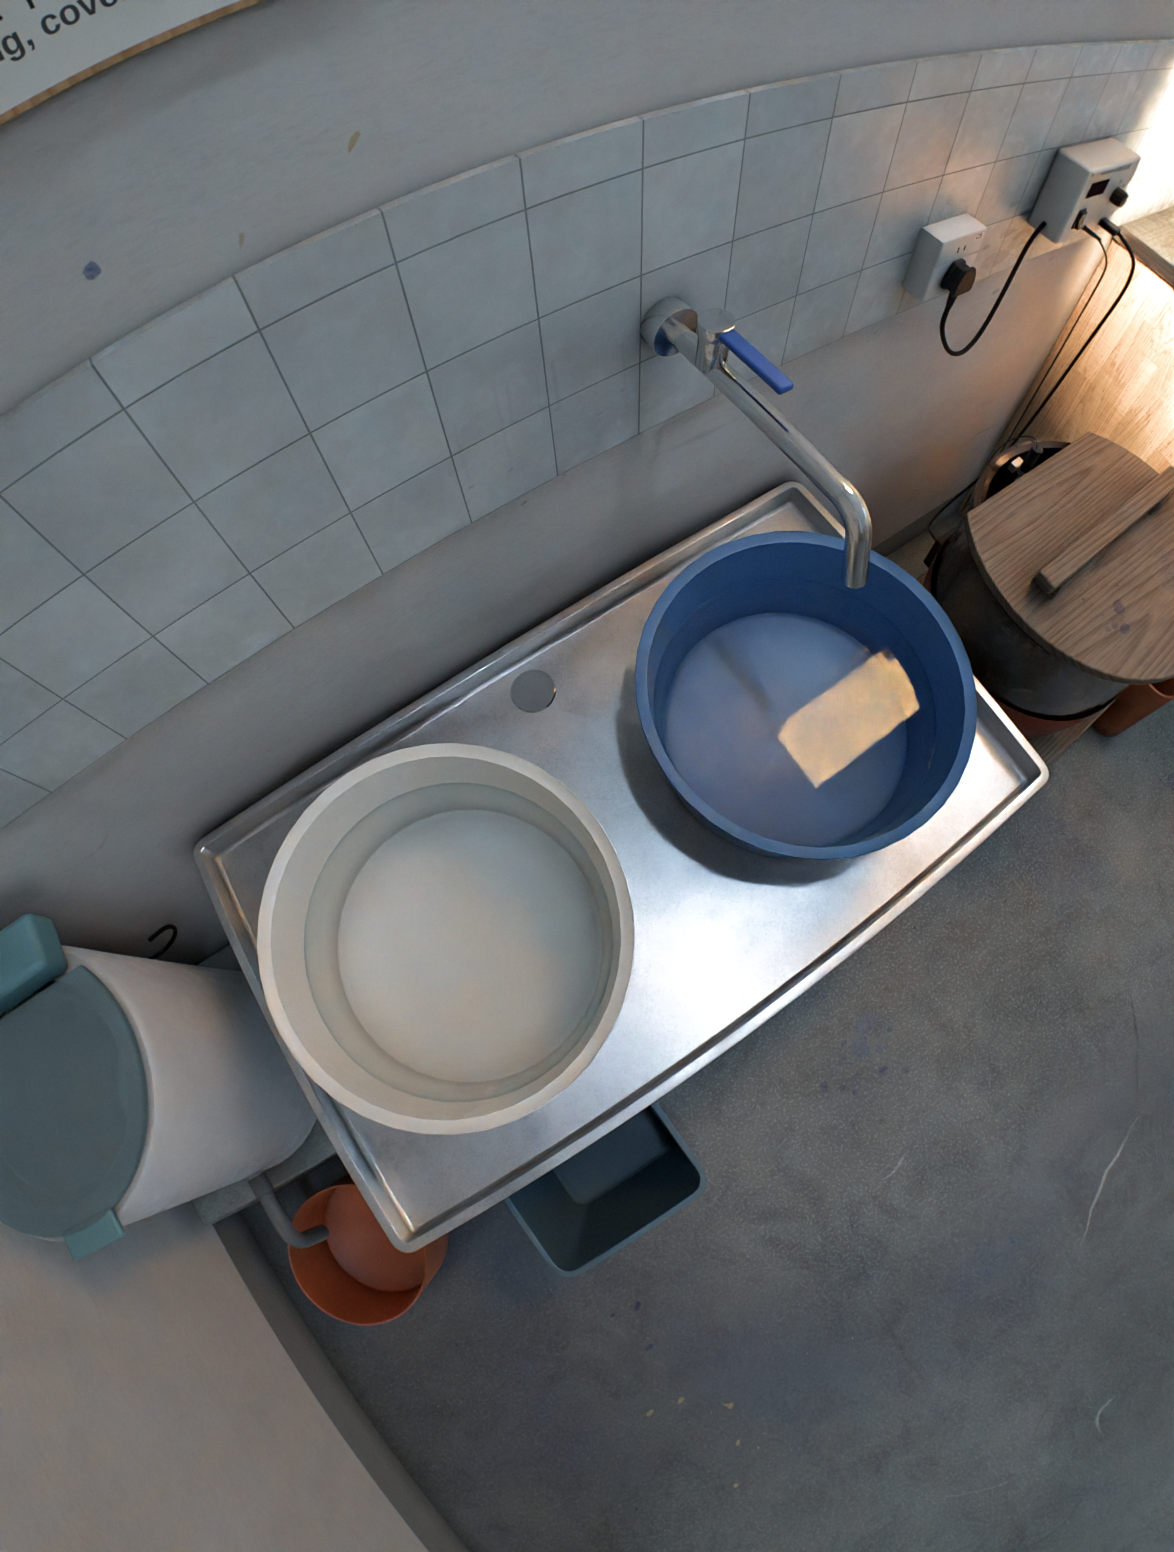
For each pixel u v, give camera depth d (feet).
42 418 1.163
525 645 3.103
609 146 1.452
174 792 2.469
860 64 1.594
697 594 2.829
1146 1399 3.213
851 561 1.888
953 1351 3.487
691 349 1.976
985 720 3.051
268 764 2.737
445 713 3.097
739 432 2.883
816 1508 3.107
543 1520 3.099
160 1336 2.523
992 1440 3.217
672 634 2.846
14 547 1.323
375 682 2.769
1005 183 2.349
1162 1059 4.132
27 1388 1.718
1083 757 4.973
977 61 1.728
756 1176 3.982
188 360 1.292
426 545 2.276
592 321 1.905
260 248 1.222
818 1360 3.516
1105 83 2.080
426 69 1.107
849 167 1.895
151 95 0.866
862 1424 3.329
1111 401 3.933
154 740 2.181
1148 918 4.510
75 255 0.994
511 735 3.060
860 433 3.538
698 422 2.660
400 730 3.024
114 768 2.145
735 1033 2.502
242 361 1.378
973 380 3.814
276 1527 2.154
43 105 0.767
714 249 1.918
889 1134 4.055
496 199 1.421
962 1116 4.076
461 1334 3.591
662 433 2.588
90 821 2.258
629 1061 2.579
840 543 2.764
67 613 1.557
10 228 0.879
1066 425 4.349
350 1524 2.513
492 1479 3.208
